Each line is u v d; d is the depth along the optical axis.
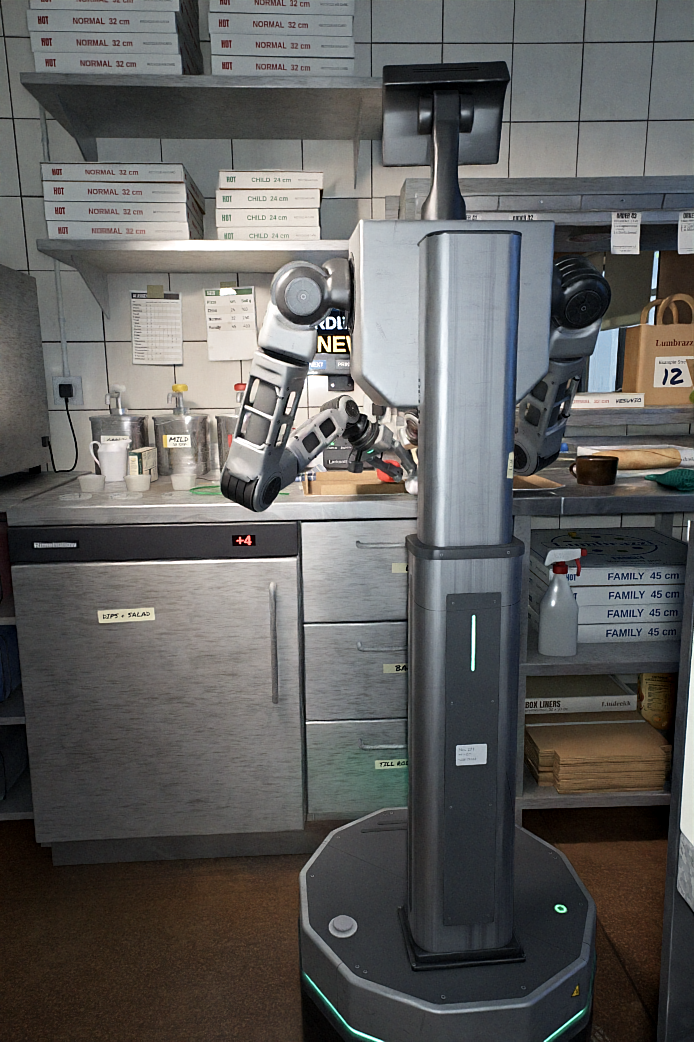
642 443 2.268
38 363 2.104
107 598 1.577
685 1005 0.472
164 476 2.052
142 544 1.564
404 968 1.130
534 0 2.055
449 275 0.966
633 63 2.096
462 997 1.078
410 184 1.998
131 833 1.680
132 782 1.658
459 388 0.994
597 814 1.968
